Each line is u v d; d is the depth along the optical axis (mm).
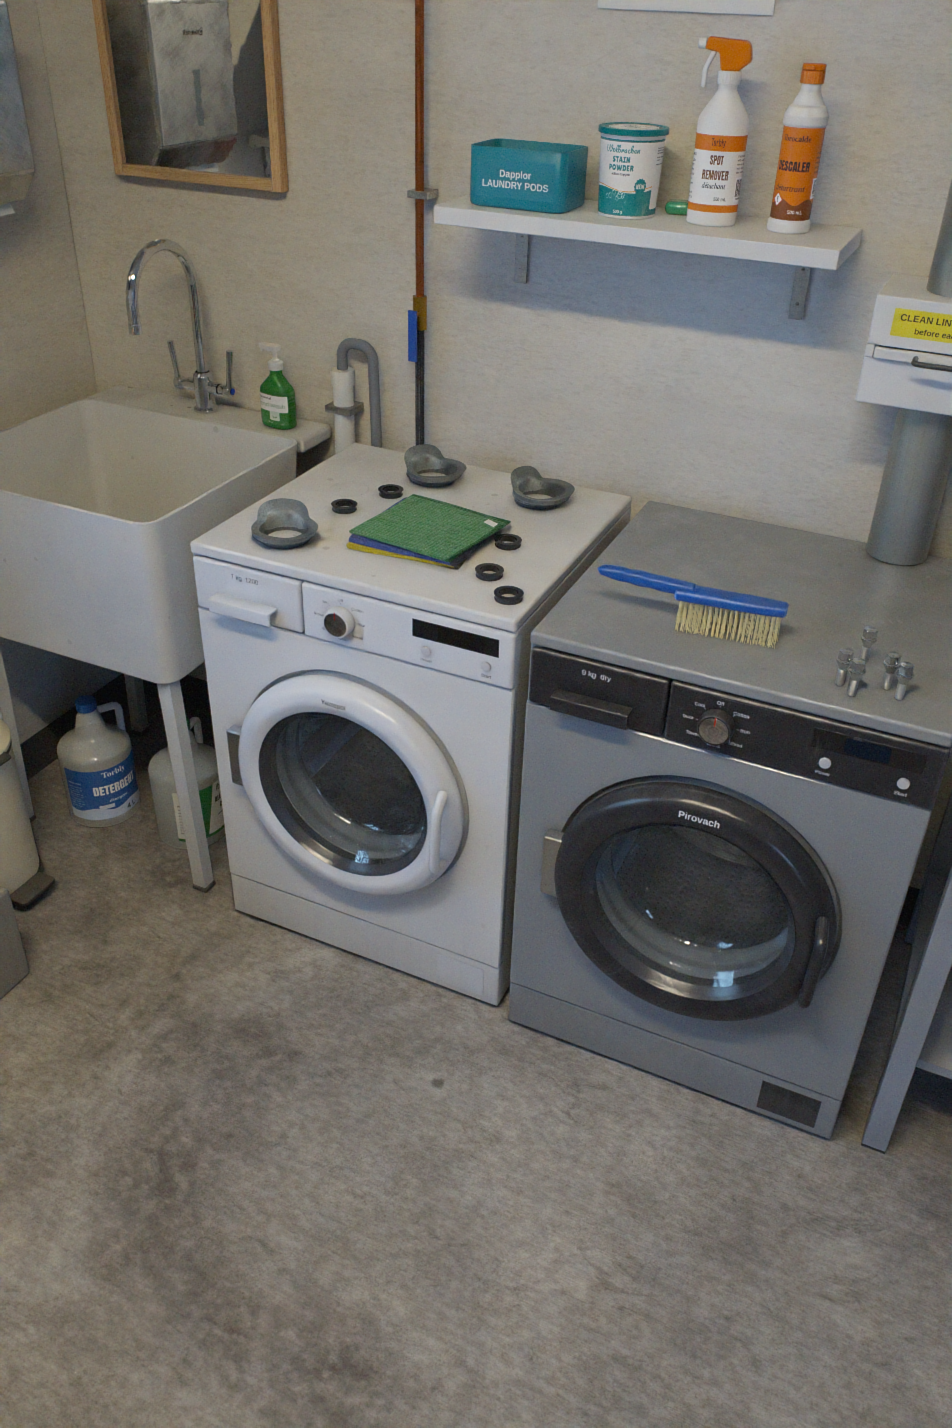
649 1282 1740
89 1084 2019
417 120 1978
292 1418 1564
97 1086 2016
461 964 2156
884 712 1526
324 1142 1932
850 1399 1604
